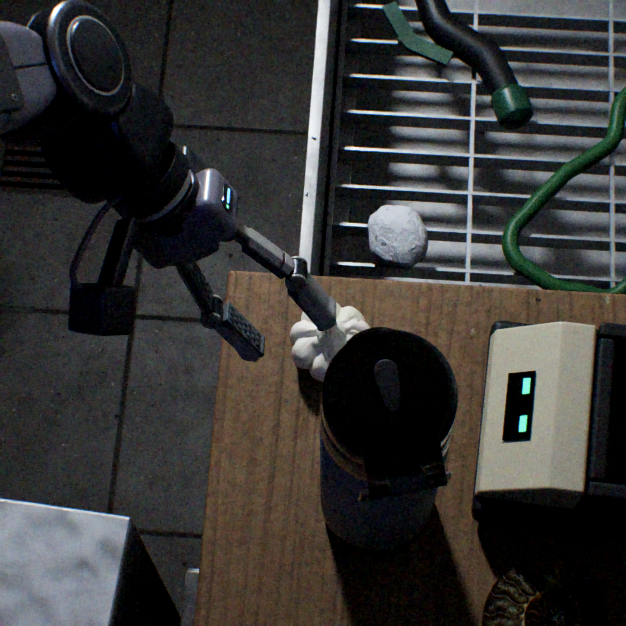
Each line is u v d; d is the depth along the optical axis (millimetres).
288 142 2128
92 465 1953
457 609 1035
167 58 2180
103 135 710
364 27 1719
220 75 2169
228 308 828
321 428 864
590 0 1731
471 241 1454
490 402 1047
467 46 1477
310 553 1050
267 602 1037
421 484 827
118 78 703
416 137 1665
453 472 1071
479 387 1095
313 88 1406
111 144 710
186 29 2198
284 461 1075
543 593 1024
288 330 1112
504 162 1473
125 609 1184
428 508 984
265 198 2095
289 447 1078
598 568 1045
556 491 994
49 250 2067
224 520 1059
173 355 2009
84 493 1939
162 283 2048
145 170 718
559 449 1002
